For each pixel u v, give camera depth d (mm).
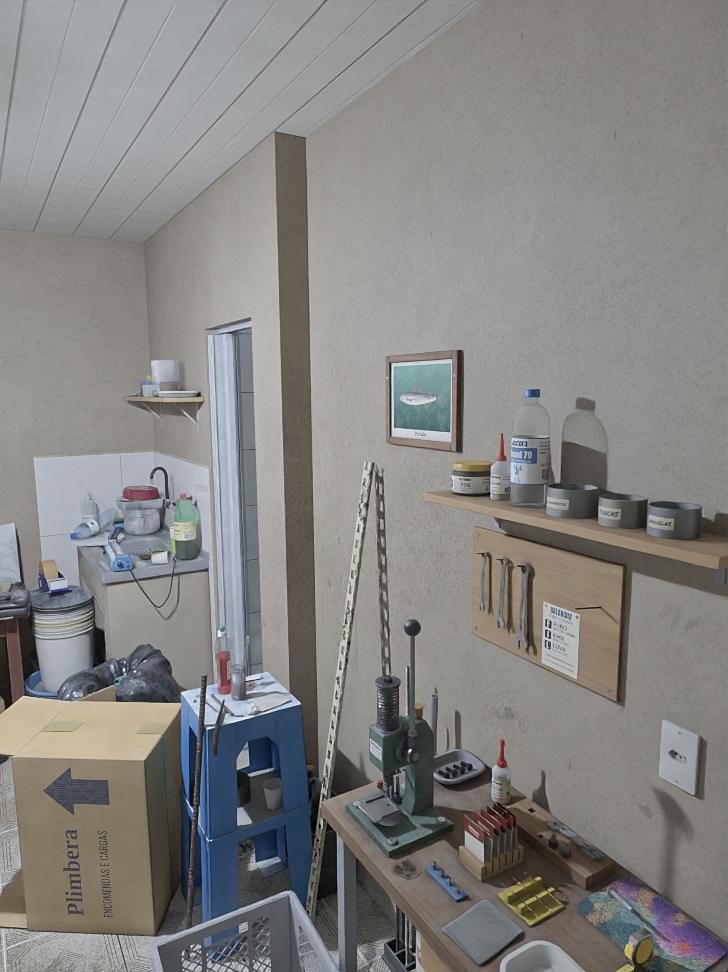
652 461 1249
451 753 1770
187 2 1518
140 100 2029
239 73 1862
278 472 2497
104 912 2206
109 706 2475
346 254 2163
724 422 1123
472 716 1790
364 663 2289
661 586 1254
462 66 1610
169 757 2334
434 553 1878
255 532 3567
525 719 1610
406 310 1897
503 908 1270
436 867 1371
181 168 2655
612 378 1311
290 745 2180
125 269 3953
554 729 1528
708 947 1172
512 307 1532
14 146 2400
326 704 2582
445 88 1671
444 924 1233
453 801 1599
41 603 3463
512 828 1374
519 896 1288
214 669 3425
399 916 2131
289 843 2210
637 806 1345
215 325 2979
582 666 1424
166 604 3268
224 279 2828
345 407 2254
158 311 3819
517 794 1624
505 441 1589
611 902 1276
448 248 1713
